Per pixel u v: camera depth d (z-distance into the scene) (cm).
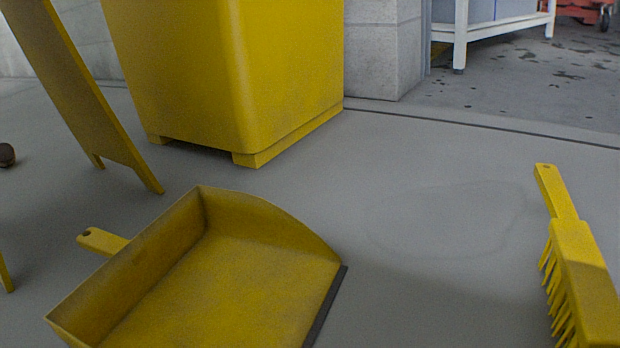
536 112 77.9
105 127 52.3
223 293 37.4
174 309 35.5
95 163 69.5
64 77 48.9
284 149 70.1
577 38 178.0
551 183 39.5
